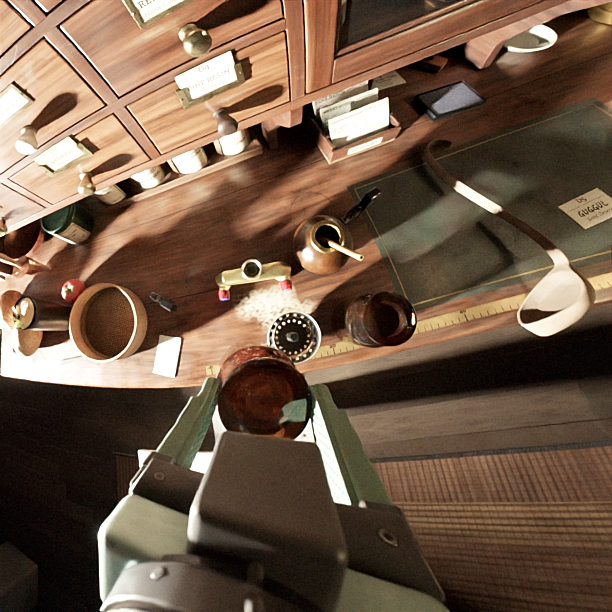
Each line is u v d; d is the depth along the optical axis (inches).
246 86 8.72
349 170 12.49
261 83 8.49
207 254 17.53
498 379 12.81
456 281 6.80
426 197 8.77
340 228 9.92
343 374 26.87
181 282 18.00
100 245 24.10
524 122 5.39
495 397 12.42
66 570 34.39
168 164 21.48
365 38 5.89
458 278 6.77
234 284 14.00
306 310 12.00
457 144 7.87
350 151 12.14
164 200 21.54
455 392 15.69
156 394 45.32
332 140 12.59
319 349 10.68
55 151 12.19
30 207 16.93
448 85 8.28
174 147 12.25
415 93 9.99
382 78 11.73
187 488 2.19
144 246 21.14
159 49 7.62
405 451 16.86
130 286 20.54
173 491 2.18
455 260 7.06
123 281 21.12
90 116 10.45
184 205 20.16
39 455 54.08
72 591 30.99
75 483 45.19
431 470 13.92
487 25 3.72
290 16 5.82
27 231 31.88
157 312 18.25
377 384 22.96
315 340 10.60
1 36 6.94
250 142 17.22
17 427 62.20
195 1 5.95
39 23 6.69
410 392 19.50
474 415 13.29
